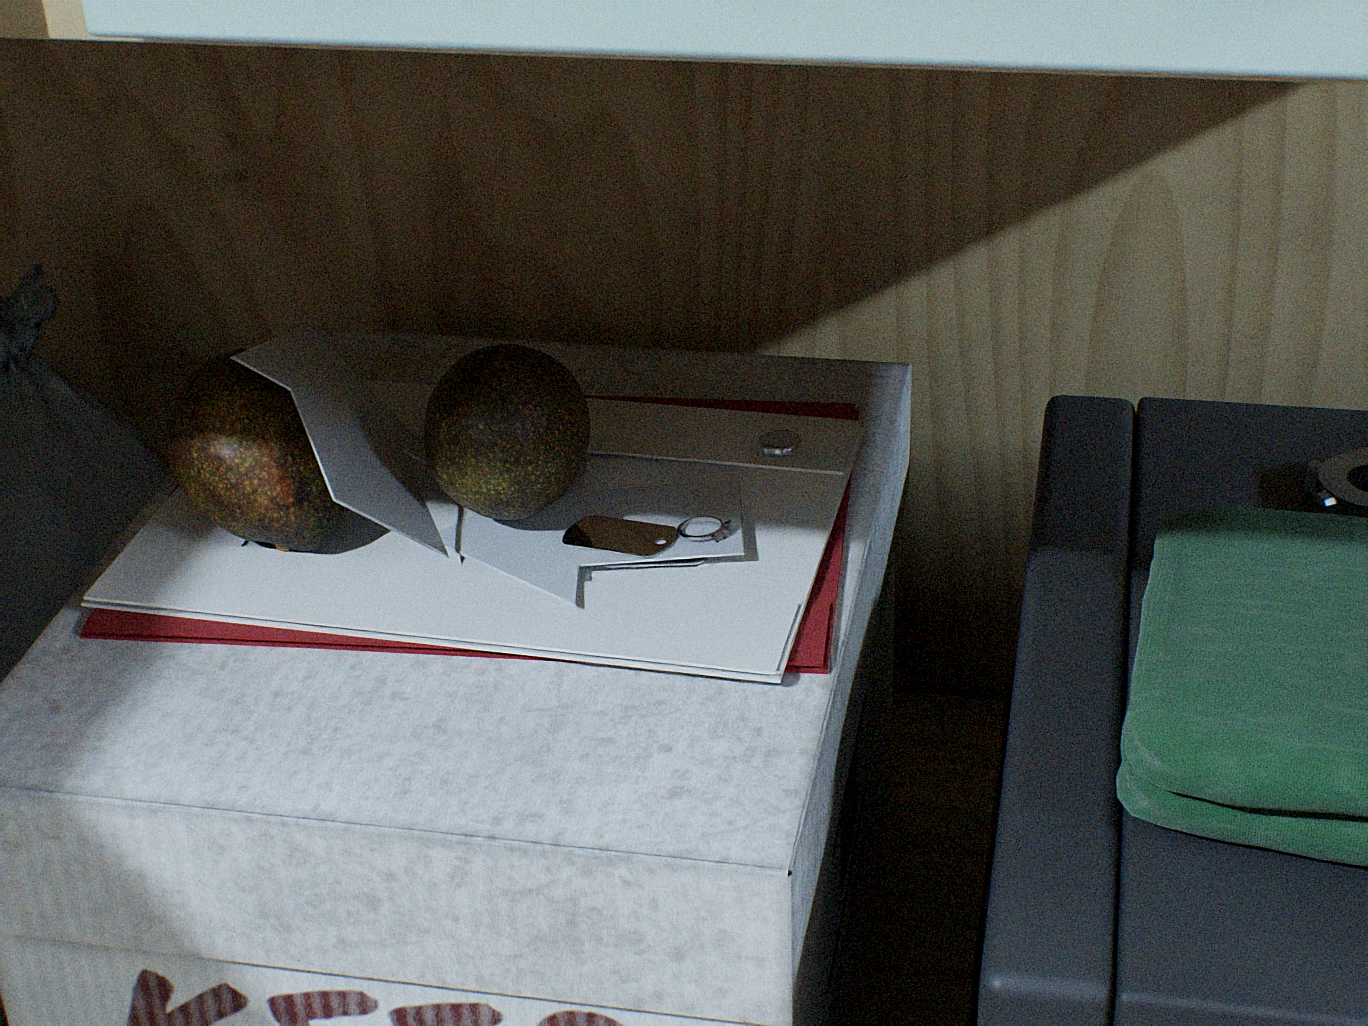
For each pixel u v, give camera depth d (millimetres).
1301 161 1087
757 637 850
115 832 798
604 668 853
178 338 1279
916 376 1193
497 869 769
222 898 804
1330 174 1088
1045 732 820
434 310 1234
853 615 884
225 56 1178
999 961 712
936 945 1099
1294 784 721
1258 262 1119
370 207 1208
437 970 801
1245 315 1136
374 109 1176
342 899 792
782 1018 779
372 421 946
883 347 1188
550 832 765
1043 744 813
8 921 835
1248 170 1095
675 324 1207
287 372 911
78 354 1299
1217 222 1113
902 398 1046
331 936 803
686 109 1139
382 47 541
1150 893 738
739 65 1121
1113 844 764
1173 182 1106
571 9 505
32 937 845
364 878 784
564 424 889
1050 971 707
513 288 1216
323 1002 832
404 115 1174
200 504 912
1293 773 721
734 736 811
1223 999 693
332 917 798
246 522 902
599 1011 803
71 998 859
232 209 1226
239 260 1243
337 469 880
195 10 525
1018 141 1112
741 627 857
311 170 1203
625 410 1021
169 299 1266
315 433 888
